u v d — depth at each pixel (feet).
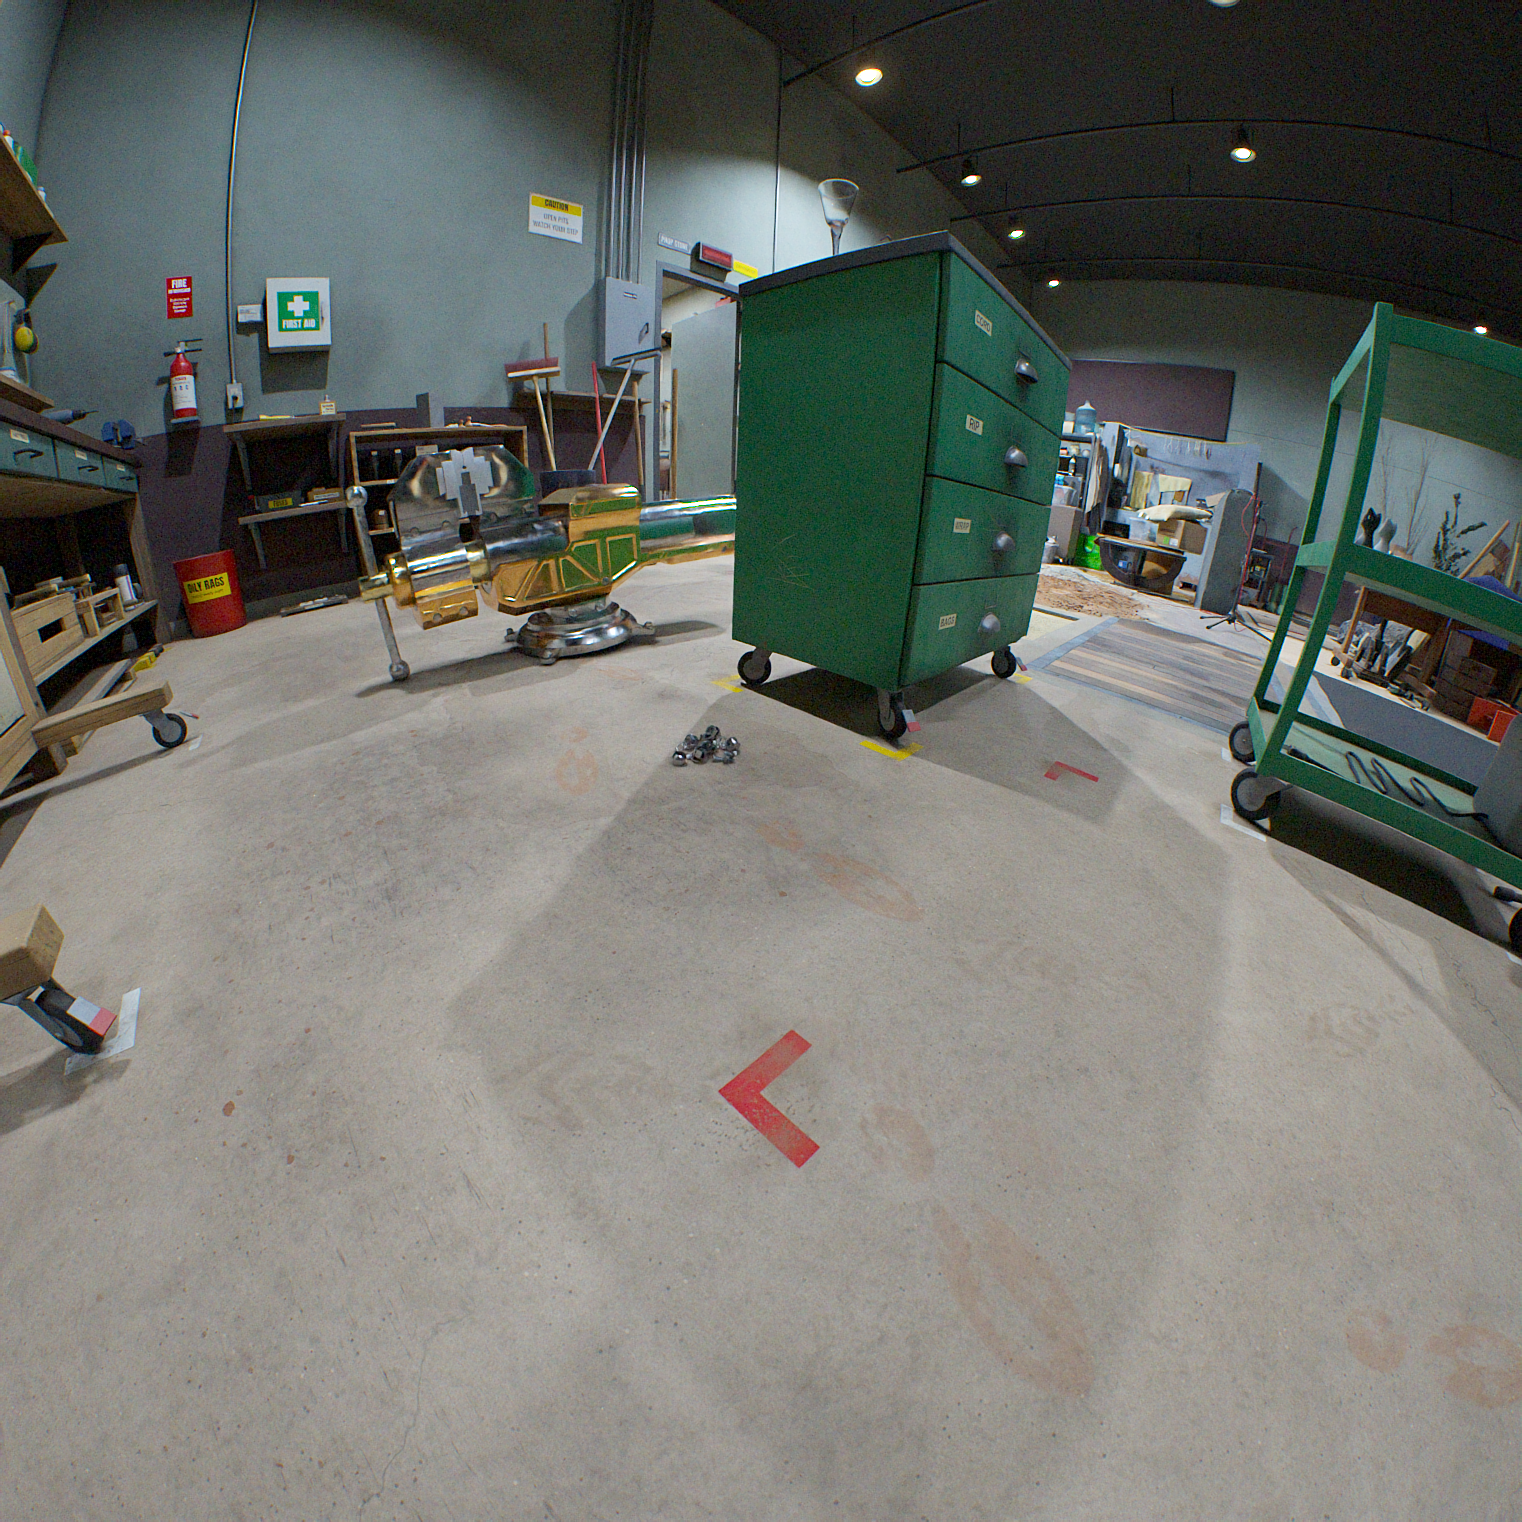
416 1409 0.526
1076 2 4.332
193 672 4.341
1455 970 1.250
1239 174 7.612
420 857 2.034
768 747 3.067
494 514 3.832
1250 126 5.665
